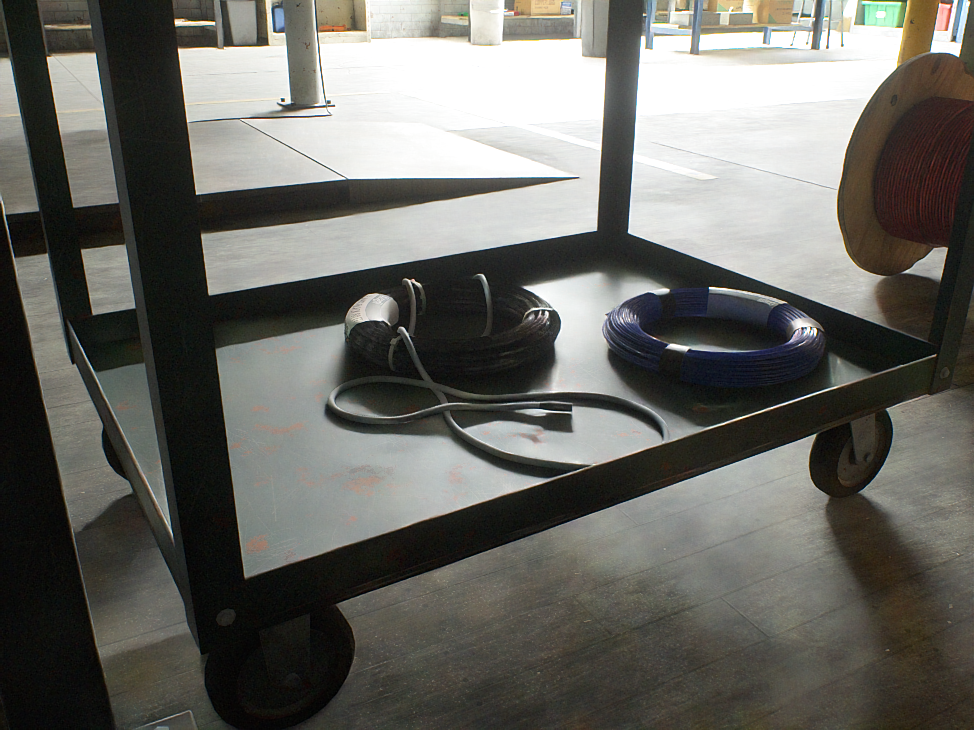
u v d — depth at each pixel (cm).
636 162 302.2
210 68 584.9
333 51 708.5
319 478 81.1
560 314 120.0
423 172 263.0
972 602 91.8
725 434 83.4
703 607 91.0
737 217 235.4
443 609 90.6
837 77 552.8
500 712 78.0
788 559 98.5
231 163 262.7
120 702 78.8
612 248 147.5
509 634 87.2
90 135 306.8
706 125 375.8
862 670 82.8
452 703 79.0
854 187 172.5
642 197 255.5
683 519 105.7
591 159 306.5
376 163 271.0
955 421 128.9
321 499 77.9
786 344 101.6
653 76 549.8
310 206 244.0
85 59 644.3
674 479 81.8
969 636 87.0
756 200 253.0
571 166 295.4
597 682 81.4
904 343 104.1
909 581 95.0
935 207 166.5
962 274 94.3
